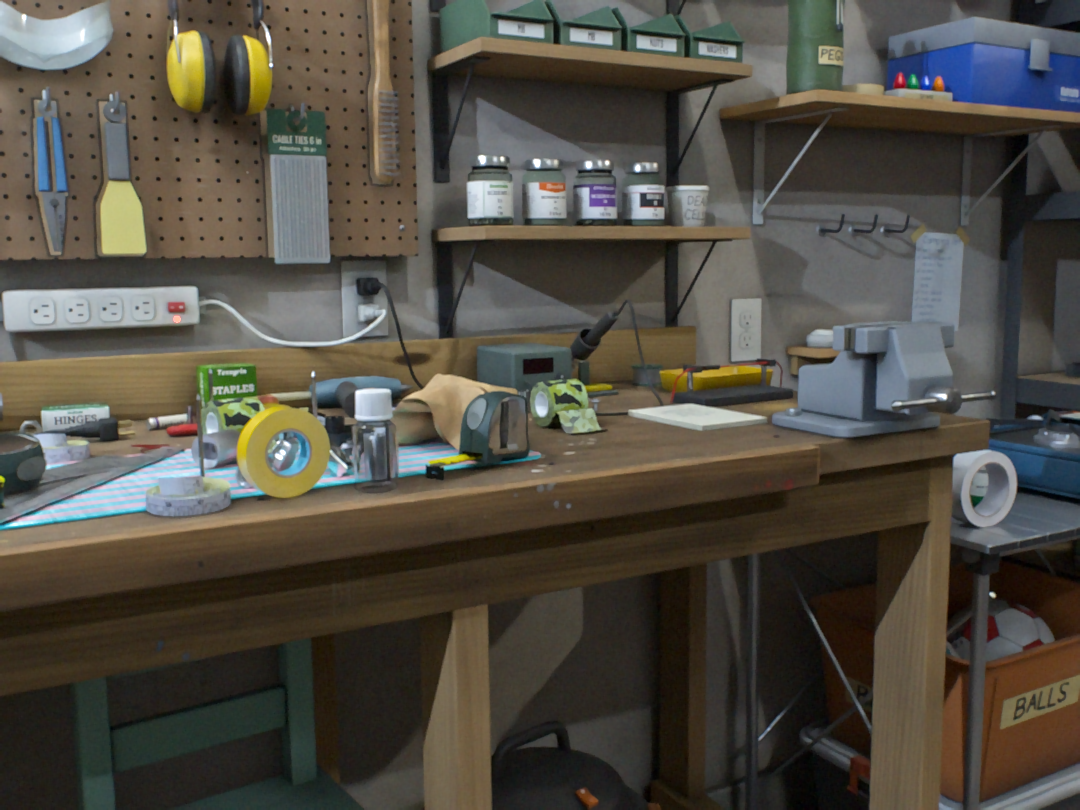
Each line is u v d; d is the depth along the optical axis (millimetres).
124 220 1322
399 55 1504
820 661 2119
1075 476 1631
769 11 1876
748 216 1904
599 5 1706
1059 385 2142
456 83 1600
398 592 974
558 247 1718
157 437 1249
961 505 1490
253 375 1386
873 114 1808
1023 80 1898
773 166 1919
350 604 952
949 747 1676
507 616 1748
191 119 1376
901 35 1953
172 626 877
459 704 1019
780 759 2094
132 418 1380
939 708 1371
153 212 1366
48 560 779
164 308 1401
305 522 872
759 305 1932
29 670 826
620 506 1027
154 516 865
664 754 1887
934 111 1778
